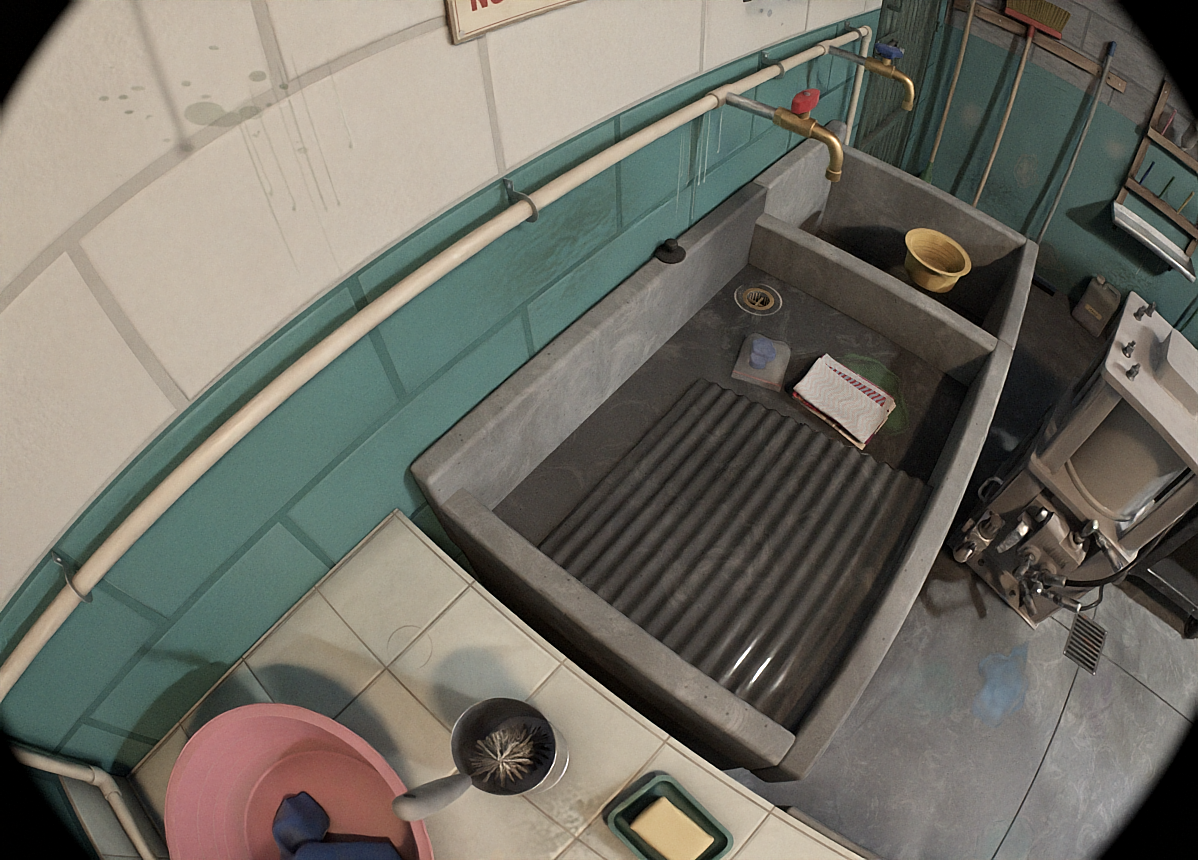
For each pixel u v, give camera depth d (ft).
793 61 2.923
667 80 2.379
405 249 1.831
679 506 2.802
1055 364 6.475
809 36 3.177
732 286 3.824
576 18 1.764
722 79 2.709
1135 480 3.088
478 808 1.783
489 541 2.430
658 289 3.090
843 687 1.991
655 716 2.916
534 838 1.716
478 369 2.508
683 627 2.393
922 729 4.121
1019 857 3.150
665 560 2.636
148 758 1.756
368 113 1.414
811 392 3.192
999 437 5.844
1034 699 4.073
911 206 4.201
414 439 2.404
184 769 1.462
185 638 1.786
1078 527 3.732
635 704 3.049
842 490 2.694
